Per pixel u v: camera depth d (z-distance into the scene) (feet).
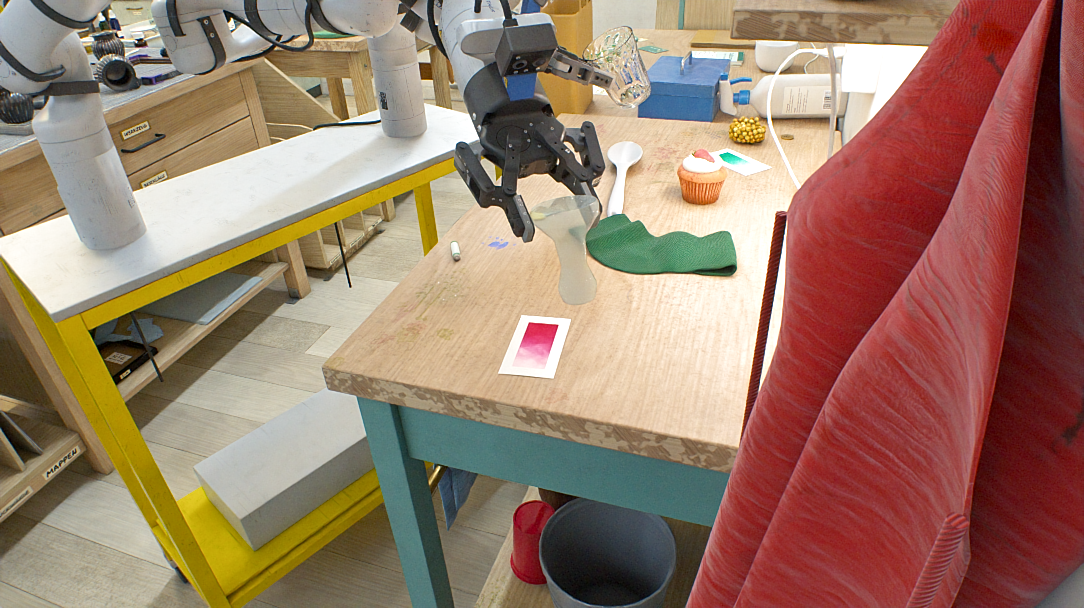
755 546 1.253
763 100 4.676
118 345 6.869
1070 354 0.723
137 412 6.816
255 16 2.810
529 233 1.890
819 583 1.023
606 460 2.372
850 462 0.903
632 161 3.767
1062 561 0.792
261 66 9.034
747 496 1.207
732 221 3.244
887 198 0.845
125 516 5.691
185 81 6.175
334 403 5.188
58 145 3.063
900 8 1.385
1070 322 0.705
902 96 0.810
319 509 4.754
